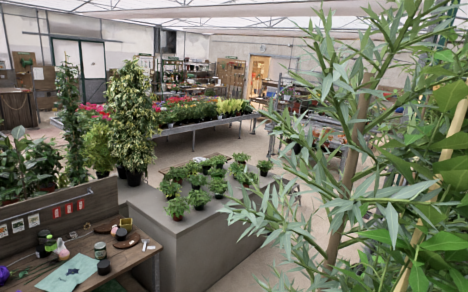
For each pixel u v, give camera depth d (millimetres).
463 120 309
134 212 2470
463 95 273
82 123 4742
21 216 1805
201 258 2463
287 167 375
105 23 9836
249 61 12538
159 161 5627
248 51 12521
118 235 2010
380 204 320
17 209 1776
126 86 2398
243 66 12803
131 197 2653
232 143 7168
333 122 7553
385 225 413
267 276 2917
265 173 3213
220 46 13471
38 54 8565
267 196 417
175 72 12292
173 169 2809
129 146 2573
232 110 7222
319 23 10391
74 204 2059
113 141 2664
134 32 10747
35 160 1993
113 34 10154
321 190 355
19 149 1964
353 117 388
